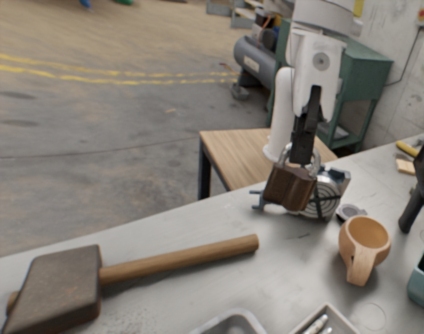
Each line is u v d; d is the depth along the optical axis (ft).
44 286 1.247
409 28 7.458
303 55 1.193
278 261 1.820
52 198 5.003
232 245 1.689
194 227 1.818
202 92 9.561
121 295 1.385
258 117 9.429
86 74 8.223
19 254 1.460
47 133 6.114
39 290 1.237
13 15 9.436
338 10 1.175
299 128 1.341
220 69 11.540
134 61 9.769
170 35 12.828
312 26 1.260
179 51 11.705
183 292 1.483
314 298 1.700
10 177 5.185
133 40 11.089
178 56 11.276
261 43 9.627
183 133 7.492
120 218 5.001
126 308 1.350
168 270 1.502
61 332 1.252
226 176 2.989
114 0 13.776
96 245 1.402
